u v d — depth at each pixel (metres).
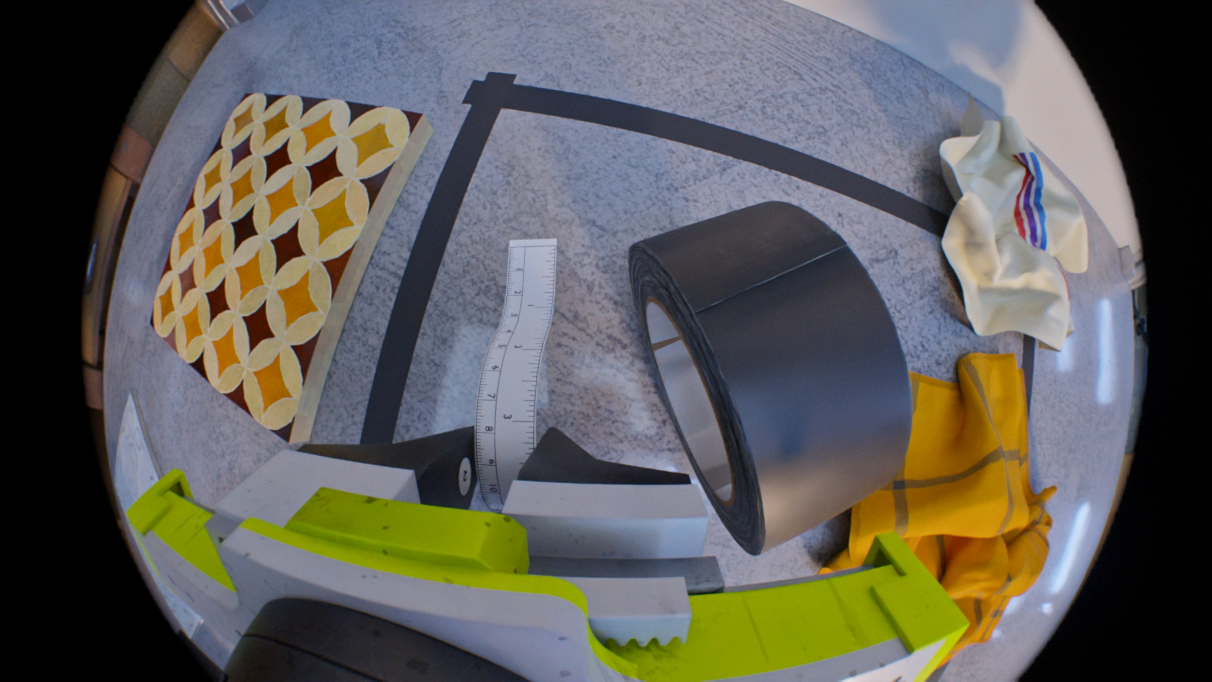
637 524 0.070
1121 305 0.235
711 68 0.238
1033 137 0.242
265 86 0.234
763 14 0.249
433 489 0.089
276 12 0.250
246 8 0.229
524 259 0.162
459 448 0.109
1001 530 0.150
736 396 0.092
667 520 0.070
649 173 0.226
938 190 0.233
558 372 0.210
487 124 0.228
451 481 0.101
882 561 0.072
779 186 0.227
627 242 0.220
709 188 0.226
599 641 0.051
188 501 0.065
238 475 0.194
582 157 0.226
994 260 0.189
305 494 0.064
